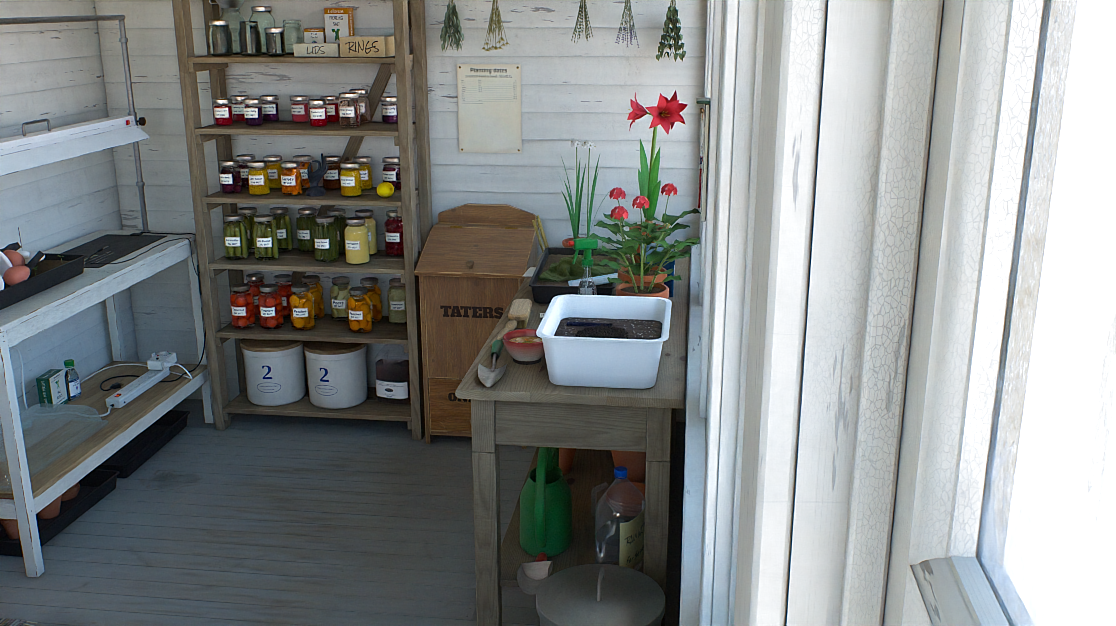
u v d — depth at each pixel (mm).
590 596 2442
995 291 362
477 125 4120
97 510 3627
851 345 427
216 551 3352
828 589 459
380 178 4239
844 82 398
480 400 2631
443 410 4100
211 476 3880
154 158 4339
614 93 4024
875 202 404
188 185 4352
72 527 3509
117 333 4304
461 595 3099
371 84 4141
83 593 3118
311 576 3204
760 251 482
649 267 3056
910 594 409
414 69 4018
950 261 368
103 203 4306
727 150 1298
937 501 390
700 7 3894
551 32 3992
